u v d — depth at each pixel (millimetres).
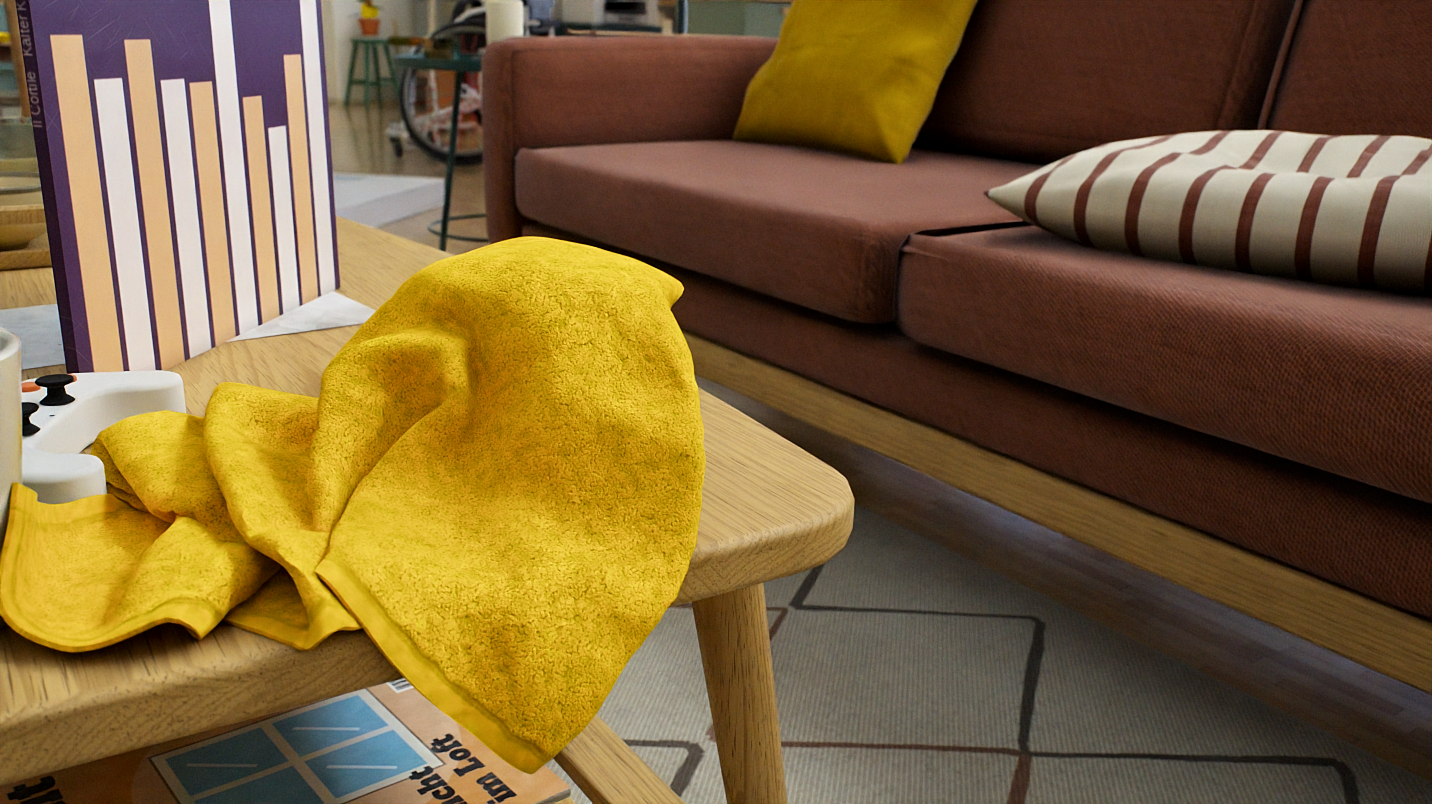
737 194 1489
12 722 361
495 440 488
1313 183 1034
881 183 1603
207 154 734
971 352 1186
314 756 742
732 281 1510
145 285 680
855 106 1893
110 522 487
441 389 485
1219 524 1012
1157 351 994
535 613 438
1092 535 1137
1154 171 1117
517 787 717
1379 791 1045
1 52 5330
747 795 643
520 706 433
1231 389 944
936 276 1203
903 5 1876
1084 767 1068
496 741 432
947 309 1196
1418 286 1000
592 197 1745
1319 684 1230
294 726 772
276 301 832
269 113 806
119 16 642
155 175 683
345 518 443
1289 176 1054
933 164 1842
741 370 1573
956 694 1180
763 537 503
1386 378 847
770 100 2050
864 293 1305
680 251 1578
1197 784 1048
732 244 1475
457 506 475
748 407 2071
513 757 434
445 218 2382
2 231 982
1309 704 1192
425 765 736
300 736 762
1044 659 1250
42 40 584
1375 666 929
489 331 486
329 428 470
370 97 8789
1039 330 1098
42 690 373
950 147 2023
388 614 418
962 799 1019
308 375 705
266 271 815
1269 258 1052
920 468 1319
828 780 1040
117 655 394
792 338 1456
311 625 397
